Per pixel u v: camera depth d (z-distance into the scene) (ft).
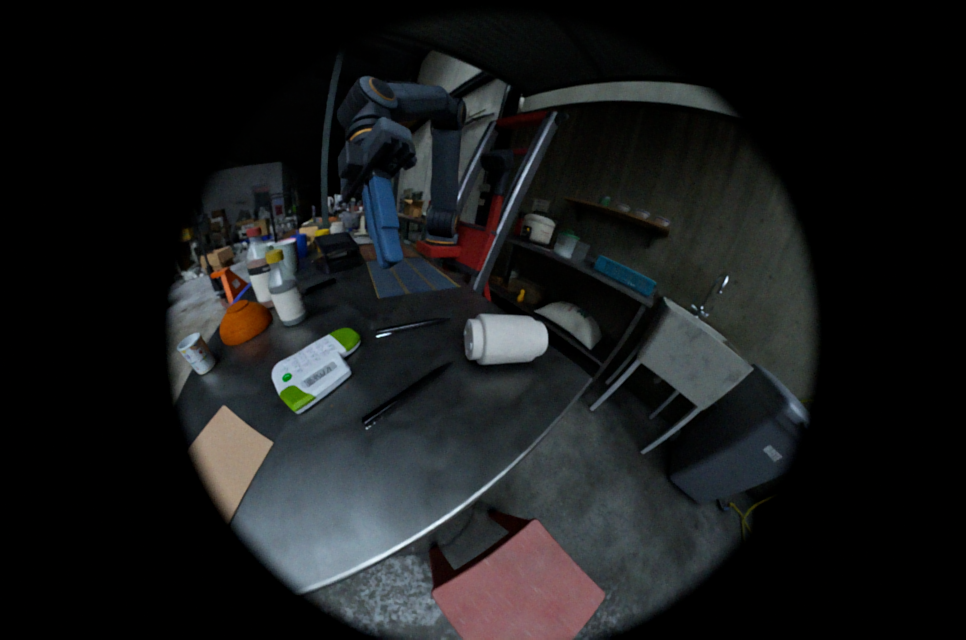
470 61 2.127
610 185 3.436
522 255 6.278
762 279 1.481
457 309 1.376
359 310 1.086
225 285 2.494
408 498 0.397
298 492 0.271
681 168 2.053
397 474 0.446
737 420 1.448
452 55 1.840
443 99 0.776
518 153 2.137
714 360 1.673
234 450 0.223
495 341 0.809
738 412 1.510
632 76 1.461
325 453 0.405
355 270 1.620
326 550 0.189
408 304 1.285
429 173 9.505
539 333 0.898
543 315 4.620
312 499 0.278
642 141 2.364
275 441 0.341
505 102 3.889
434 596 0.438
